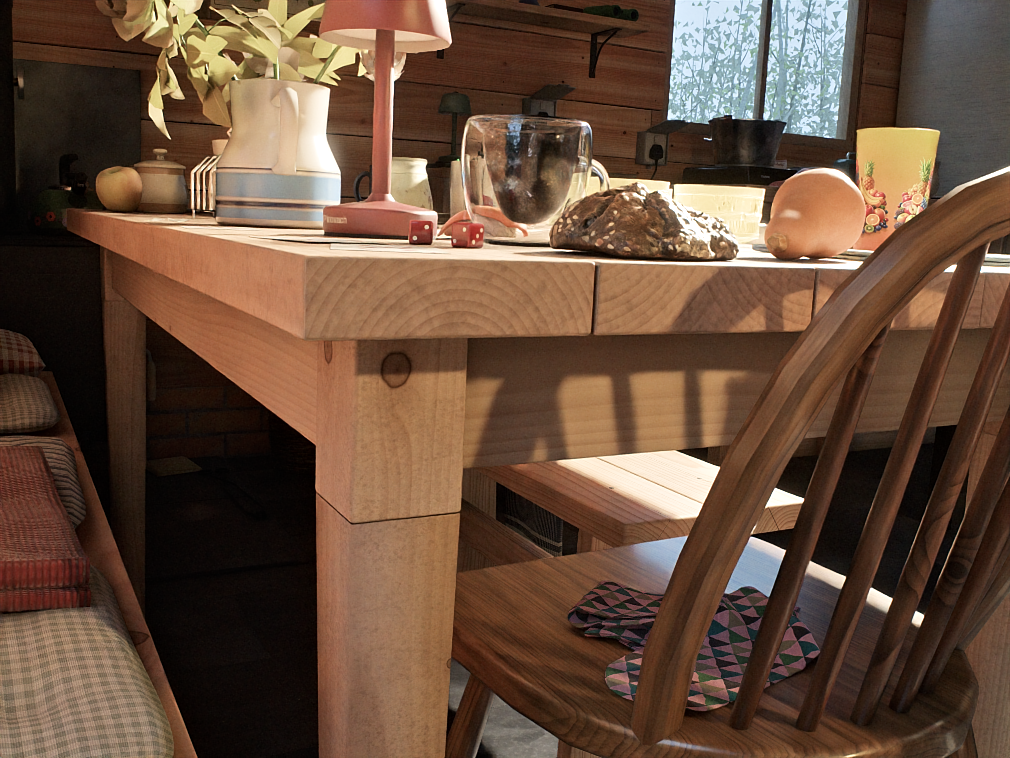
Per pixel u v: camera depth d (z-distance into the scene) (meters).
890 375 0.772
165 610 1.853
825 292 0.597
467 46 3.117
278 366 0.722
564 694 0.678
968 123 3.702
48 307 2.068
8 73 2.121
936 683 0.700
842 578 0.929
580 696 0.676
